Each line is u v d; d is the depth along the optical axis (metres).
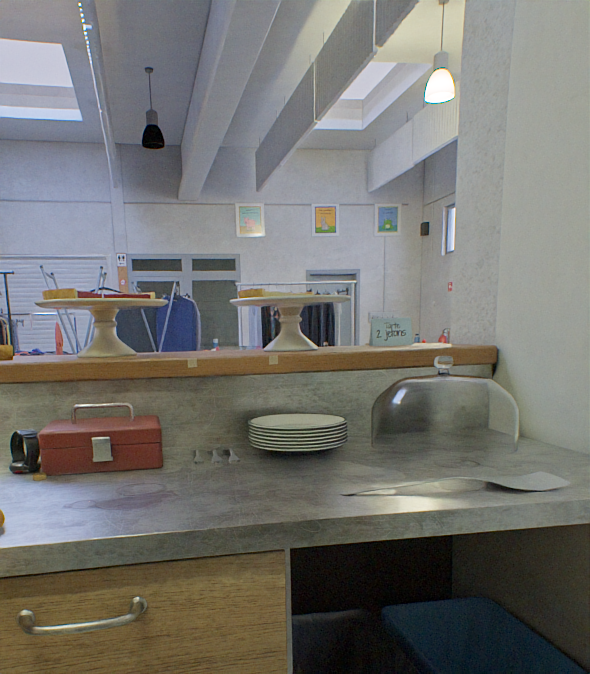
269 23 4.734
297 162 11.129
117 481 0.990
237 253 11.195
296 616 1.303
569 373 1.137
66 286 10.800
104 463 1.049
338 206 11.366
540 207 1.194
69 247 10.677
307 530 0.766
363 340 11.888
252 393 1.284
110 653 0.756
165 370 1.225
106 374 1.206
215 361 1.239
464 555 1.506
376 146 11.137
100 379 1.206
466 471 0.991
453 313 1.535
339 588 1.526
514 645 1.270
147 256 10.931
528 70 1.216
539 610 1.231
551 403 1.191
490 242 1.363
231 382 1.272
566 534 1.138
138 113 9.141
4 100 9.182
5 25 6.592
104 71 7.065
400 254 11.743
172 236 10.947
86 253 10.740
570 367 1.134
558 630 1.179
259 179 10.433
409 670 1.108
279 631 0.792
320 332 6.298
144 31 6.704
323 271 11.520
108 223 10.726
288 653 0.821
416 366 1.320
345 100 10.041
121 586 0.745
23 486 0.977
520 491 0.868
